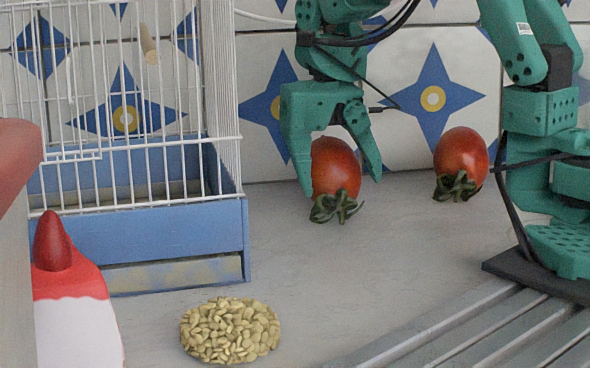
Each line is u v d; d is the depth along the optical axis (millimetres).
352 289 567
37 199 726
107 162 739
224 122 620
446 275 583
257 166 798
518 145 507
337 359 394
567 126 503
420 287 565
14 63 694
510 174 516
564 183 488
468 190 734
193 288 574
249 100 777
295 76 779
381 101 802
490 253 620
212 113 692
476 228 673
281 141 795
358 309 536
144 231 553
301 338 499
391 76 796
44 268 438
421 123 817
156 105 763
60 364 422
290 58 772
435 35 792
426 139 823
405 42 789
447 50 799
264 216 718
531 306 443
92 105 752
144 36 602
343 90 651
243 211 565
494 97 823
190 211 556
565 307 437
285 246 648
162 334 508
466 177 732
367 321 519
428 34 790
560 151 499
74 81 507
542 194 513
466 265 599
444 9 786
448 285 567
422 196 759
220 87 624
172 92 762
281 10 757
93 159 524
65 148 726
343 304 544
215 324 474
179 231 559
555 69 484
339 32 661
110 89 751
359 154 821
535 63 468
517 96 491
